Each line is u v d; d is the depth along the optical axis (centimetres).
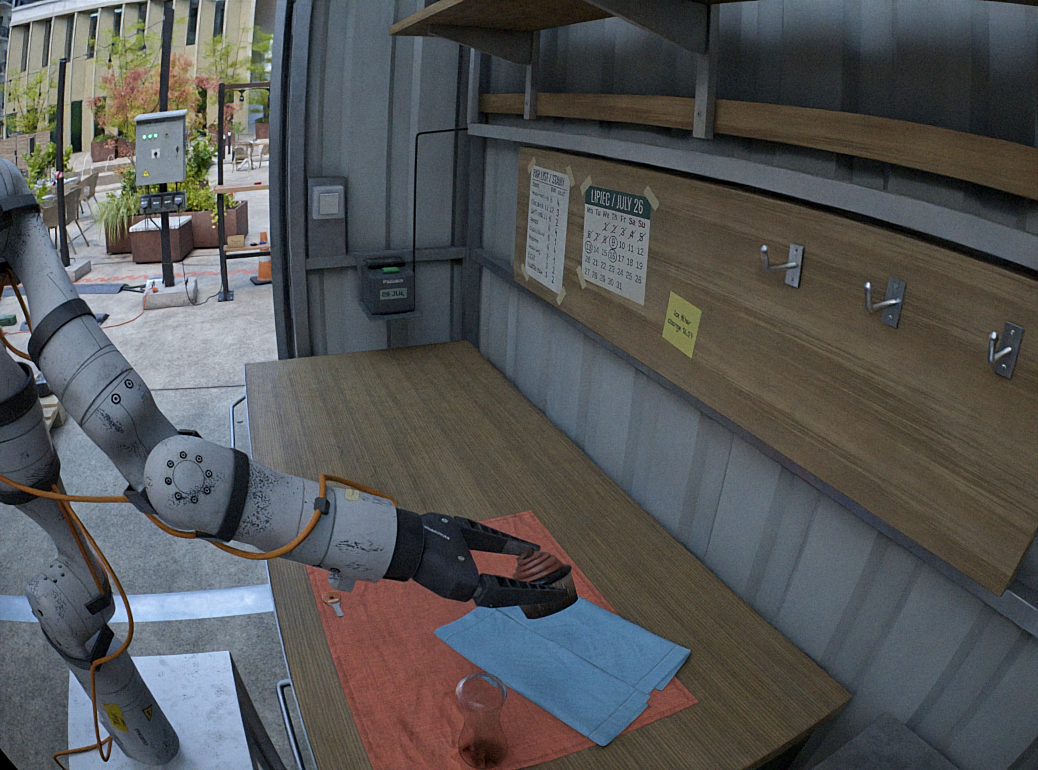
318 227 158.2
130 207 620.3
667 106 94.1
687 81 95.7
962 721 50.6
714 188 82.7
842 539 72.6
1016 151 44.6
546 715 63.0
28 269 38.8
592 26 115.8
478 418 135.9
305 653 68.3
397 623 76.2
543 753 57.2
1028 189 44.1
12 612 136.2
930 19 52.9
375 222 168.0
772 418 76.5
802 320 70.8
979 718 47.6
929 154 54.5
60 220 507.4
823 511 75.9
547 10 98.0
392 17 151.5
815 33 68.8
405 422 131.8
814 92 71.1
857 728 66.1
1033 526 42.0
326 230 159.4
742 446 90.6
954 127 53.5
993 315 47.1
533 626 77.4
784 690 65.1
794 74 73.6
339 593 80.3
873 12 61.3
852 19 63.8
